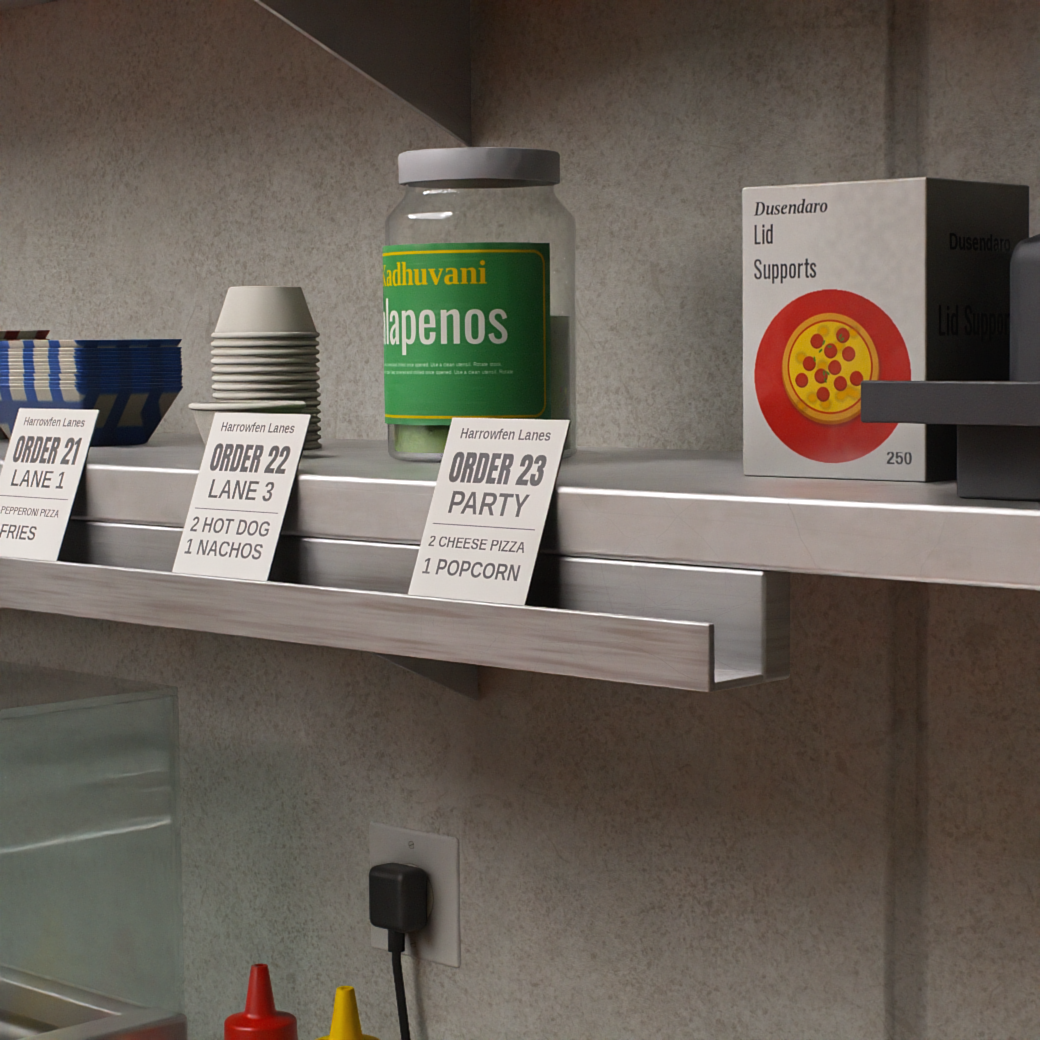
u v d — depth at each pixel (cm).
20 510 133.0
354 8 144.4
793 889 137.7
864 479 108.7
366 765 162.0
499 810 153.6
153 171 174.1
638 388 143.6
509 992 153.9
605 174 144.4
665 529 102.6
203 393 171.6
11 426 156.4
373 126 158.0
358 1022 148.6
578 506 106.0
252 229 166.9
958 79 127.1
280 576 120.0
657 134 141.5
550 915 151.0
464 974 156.6
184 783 175.6
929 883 131.3
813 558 97.3
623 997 147.2
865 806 133.9
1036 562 90.2
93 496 130.2
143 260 175.4
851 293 108.4
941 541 93.1
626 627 99.8
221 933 173.6
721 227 138.6
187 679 174.7
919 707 131.1
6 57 185.7
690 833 142.8
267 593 115.4
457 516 110.1
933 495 98.1
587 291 145.9
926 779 131.0
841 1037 136.0
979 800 128.8
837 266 108.8
